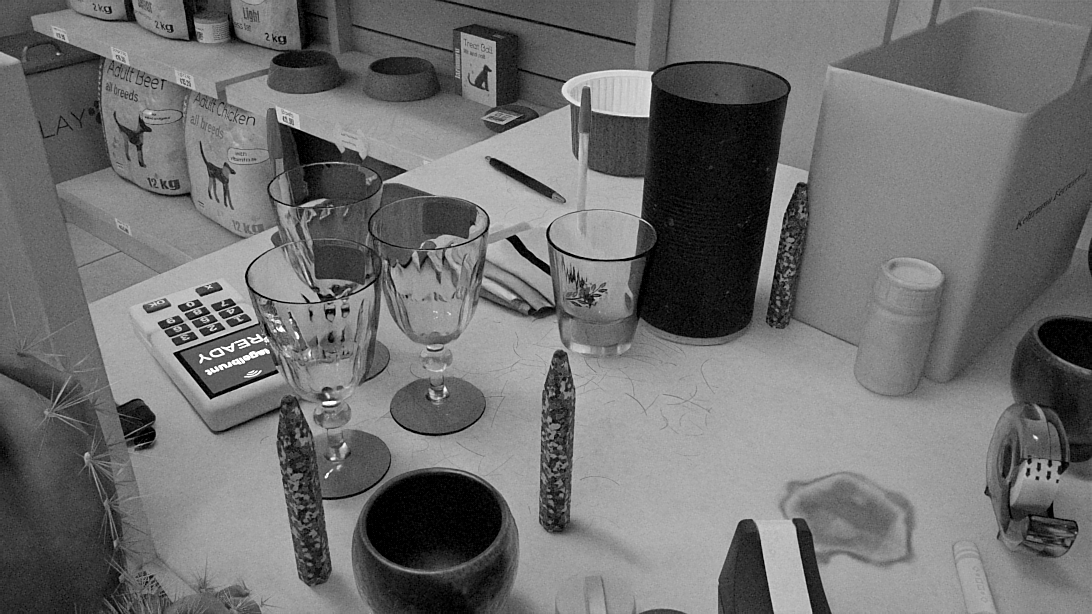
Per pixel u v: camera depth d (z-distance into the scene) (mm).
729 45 1533
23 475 223
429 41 1942
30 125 399
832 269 732
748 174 667
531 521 570
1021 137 599
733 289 718
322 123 1720
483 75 1780
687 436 643
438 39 1923
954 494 598
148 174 2394
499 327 758
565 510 555
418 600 431
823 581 533
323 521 511
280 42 2052
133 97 2332
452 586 431
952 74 854
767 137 659
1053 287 830
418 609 433
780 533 472
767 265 856
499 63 1751
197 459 613
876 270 704
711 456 625
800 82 1480
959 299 664
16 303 451
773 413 667
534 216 935
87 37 2166
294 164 2197
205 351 674
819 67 1450
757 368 714
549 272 804
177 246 2214
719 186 668
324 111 1761
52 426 224
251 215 2174
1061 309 798
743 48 1519
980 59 848
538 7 1725
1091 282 839
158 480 596
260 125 2082
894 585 532
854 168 687
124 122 2368
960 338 680
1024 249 716
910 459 626
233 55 2057
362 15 2041
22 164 402
